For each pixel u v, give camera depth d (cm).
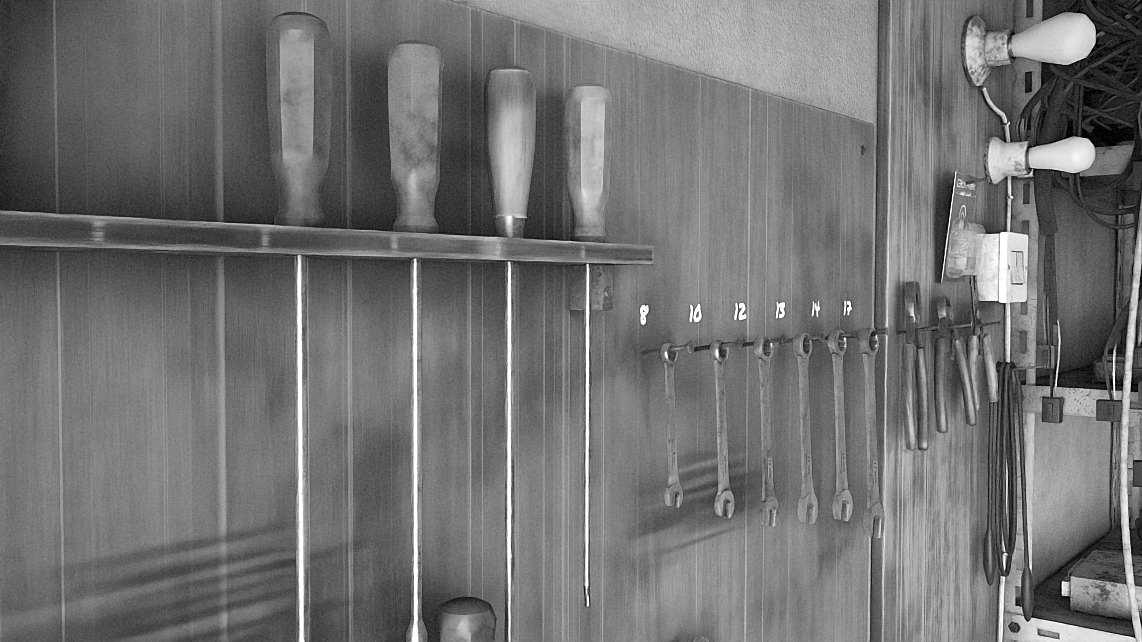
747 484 87.7
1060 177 133.5
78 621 44.4
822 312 97.6
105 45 44.6
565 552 69.4
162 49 46.6
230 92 49.3
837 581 101.6
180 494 47.8
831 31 100.2
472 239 54.1
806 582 96.5
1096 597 141.7
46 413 43.1
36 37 42.4
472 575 62.6
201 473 48.6
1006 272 125.6
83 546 44.5
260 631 51.3
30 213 37.1
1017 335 141.5
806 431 89.6
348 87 54.6
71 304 43.8
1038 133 139.1
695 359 81.0
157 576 47.0
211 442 49.0
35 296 42.7
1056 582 157.8
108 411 45.1
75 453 44.1
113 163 45.0
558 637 69.0
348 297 55.0
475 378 62.4
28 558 42.7
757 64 89.5
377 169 56.2
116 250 42.1
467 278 61.7
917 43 112.8
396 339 57.6
